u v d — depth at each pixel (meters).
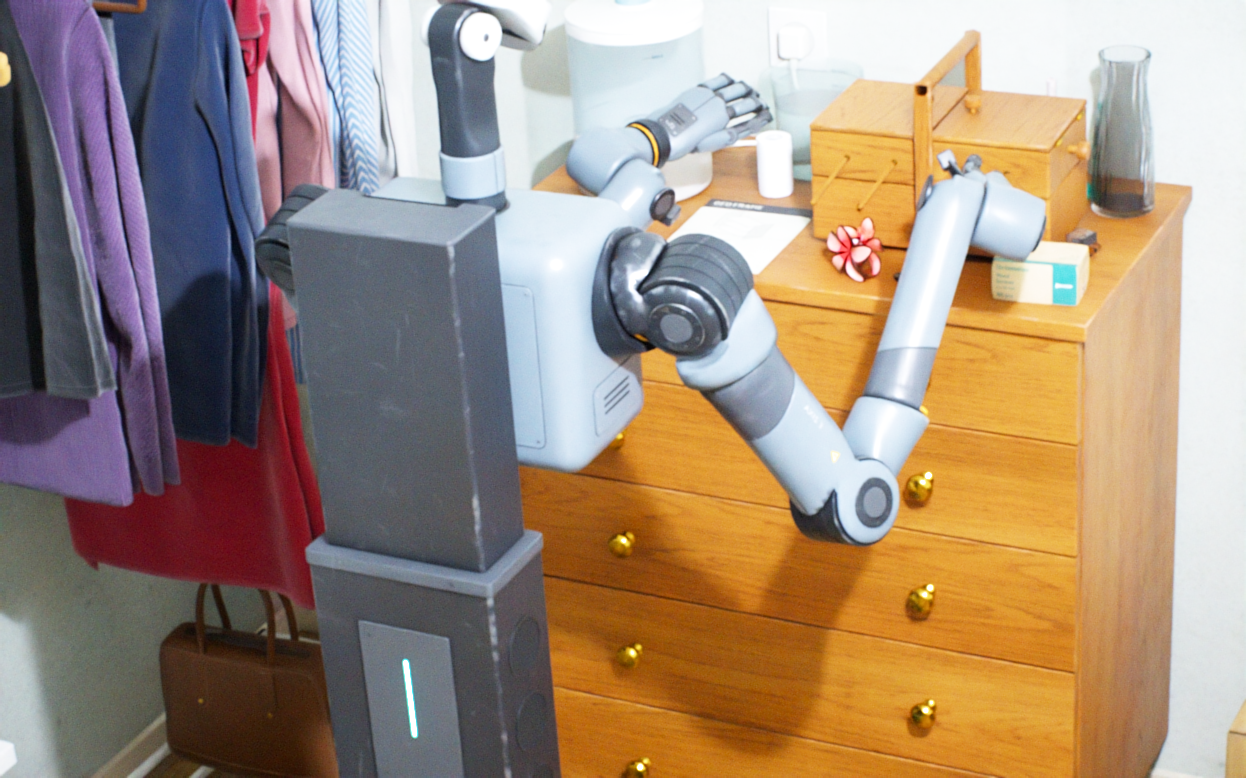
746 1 3.602
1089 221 3.314
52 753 3.891
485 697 2.649
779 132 3.451
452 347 2.503
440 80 2.598
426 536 2.615
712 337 2.597
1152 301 3.338
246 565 3.608
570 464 2.654
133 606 4.029
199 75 3.122
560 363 2.605
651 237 2.639
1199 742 3.770
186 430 3.355
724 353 2.609
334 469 2.631
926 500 3.247
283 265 2.780
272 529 3.557
